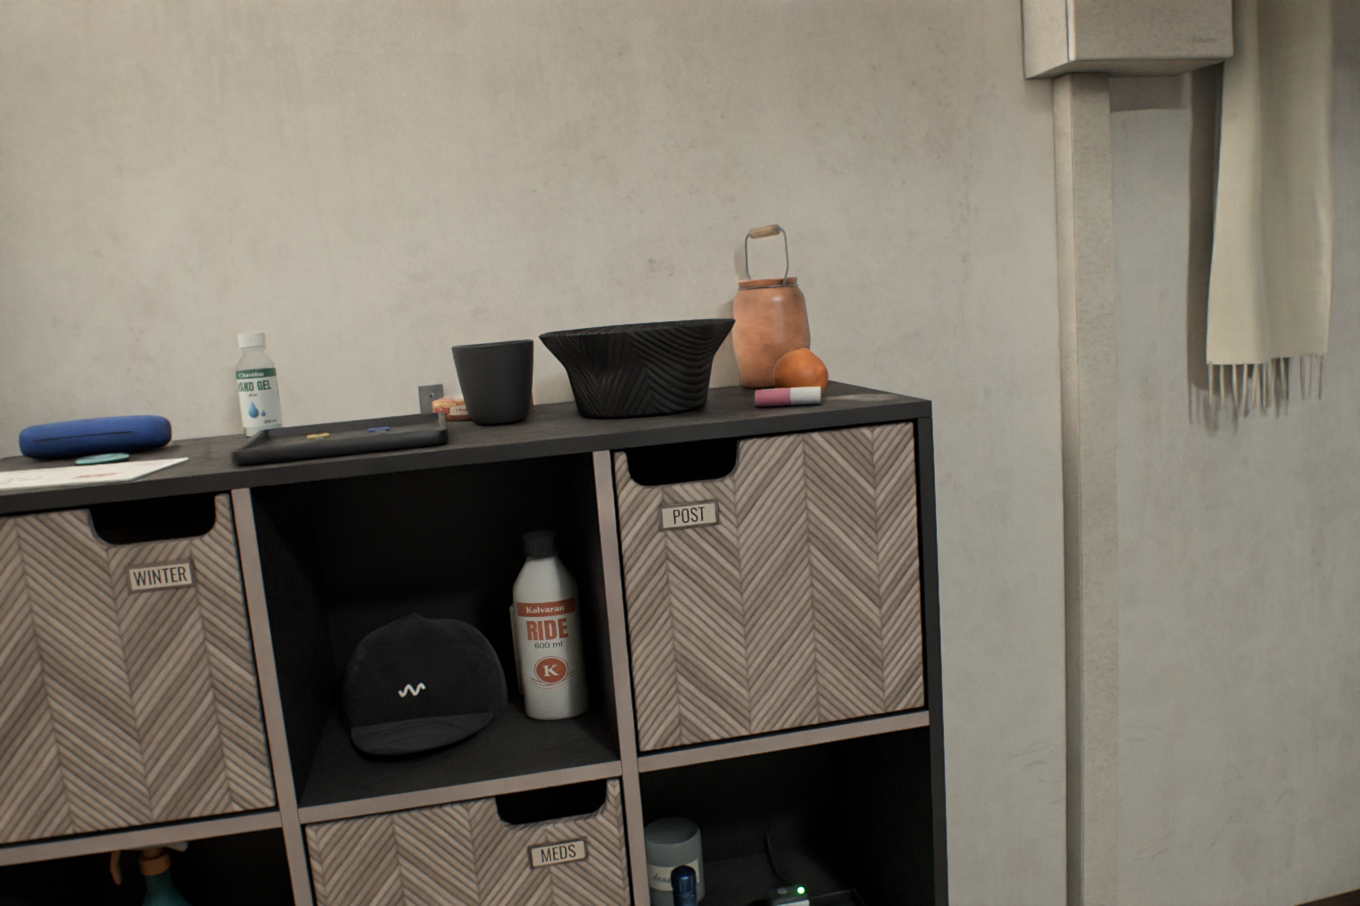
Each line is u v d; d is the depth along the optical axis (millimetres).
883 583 1058
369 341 1266
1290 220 1422
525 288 1294
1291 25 1372
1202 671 1569
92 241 1189
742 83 1312
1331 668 1618
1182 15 1289
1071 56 1272
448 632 1140
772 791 1432
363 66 1221
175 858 1284
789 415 1012
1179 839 1604
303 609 1121
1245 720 1598
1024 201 1408
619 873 1044
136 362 1216
